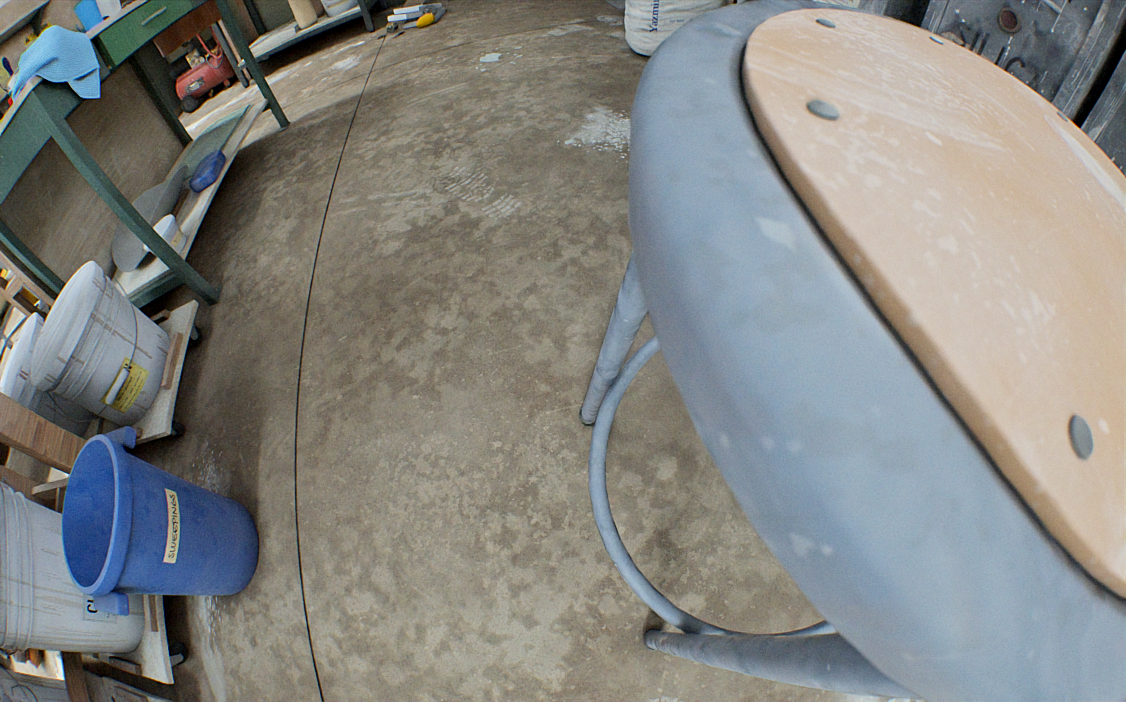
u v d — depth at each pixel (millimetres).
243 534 532
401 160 1056
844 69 104
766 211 74
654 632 471
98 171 413
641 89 106
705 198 77
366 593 539
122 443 354
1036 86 290
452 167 1017
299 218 973
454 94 1237
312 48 1862
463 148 1059
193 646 443
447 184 982
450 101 1212
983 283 61
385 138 1129
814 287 65
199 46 1498
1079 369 51
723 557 562
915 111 93
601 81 1222
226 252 941
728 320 67
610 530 401
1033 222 71
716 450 82
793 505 59
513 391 704
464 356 740
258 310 822
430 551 576
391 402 700
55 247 503
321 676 461
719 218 74
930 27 400
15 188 305
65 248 545
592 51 1359
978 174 79
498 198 942
